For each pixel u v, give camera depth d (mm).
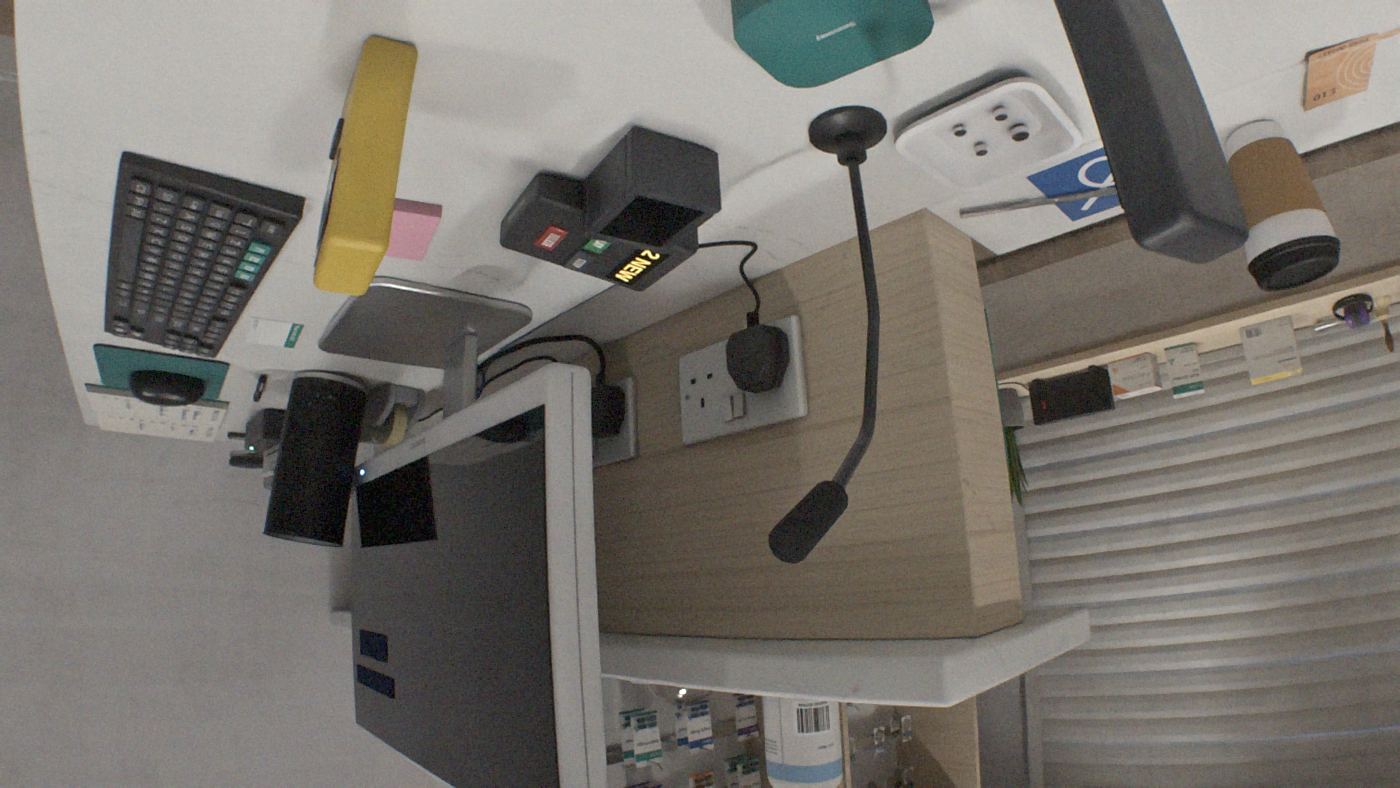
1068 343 2169
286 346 711
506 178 446
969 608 456
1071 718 2267
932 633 473
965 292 543
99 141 328
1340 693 1634
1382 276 1464
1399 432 1613
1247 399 1978
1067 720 2275
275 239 451
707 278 632
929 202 513
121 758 891
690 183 412
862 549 525
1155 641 2100
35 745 786
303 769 1119
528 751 446
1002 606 482
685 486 673
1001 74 366
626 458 730
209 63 294
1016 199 510
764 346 575
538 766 435
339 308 627
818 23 293
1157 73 216
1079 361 2110
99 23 245
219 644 1076
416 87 346
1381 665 1558
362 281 312
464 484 564
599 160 437
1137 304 2016
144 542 1022
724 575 622
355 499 827
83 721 862
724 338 662
